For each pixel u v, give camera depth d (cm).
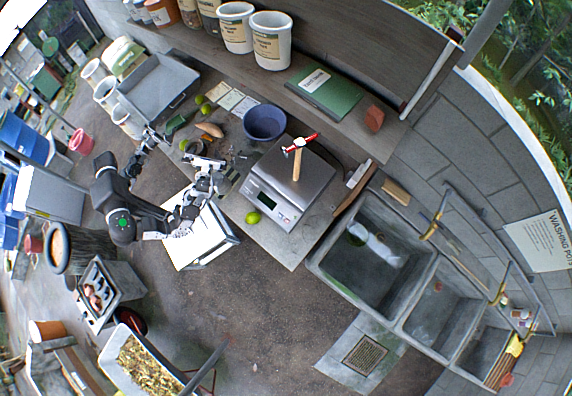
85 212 179.6
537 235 45.8
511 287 76.5
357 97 61.6
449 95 48.5
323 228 99.9
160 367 101.0
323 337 153.8
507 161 45.1
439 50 35.8
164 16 71.8
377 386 137.3
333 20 49.1
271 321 157.7
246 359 147.3
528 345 65.2
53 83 218.2
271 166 96.1
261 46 56.4
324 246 93.9
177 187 188.6
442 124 58.3
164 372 100.1
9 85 119.1
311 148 111.2
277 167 96.0
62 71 246.7
